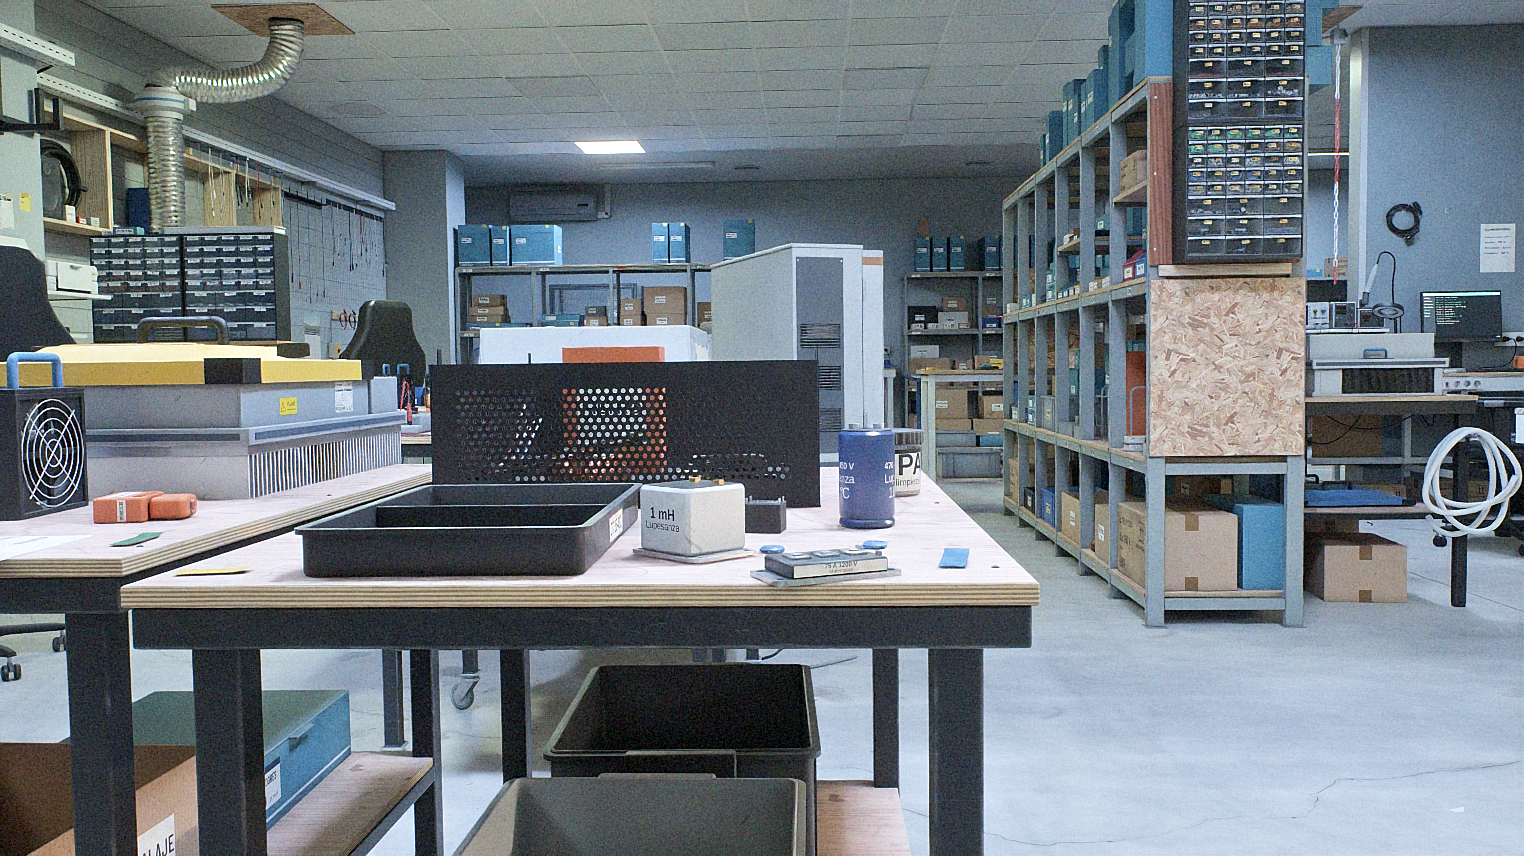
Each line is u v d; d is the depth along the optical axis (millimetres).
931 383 7390
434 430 1218
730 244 11180
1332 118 10194
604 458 1211
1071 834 2371
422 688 1785
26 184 5489
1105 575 4798
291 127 9180
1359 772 2705
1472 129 7387
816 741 1317
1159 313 4126
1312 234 12951
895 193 13141
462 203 11624
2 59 5335
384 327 6670
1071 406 5808
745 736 1654
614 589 790
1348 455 7470
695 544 871
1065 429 5579
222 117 8101
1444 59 7373
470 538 824
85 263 6555
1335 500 4650
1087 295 5063
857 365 3987
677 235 11202
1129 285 4381
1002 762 2804
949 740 813
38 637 4270
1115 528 4705
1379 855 2253
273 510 1238
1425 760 2780
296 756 1603
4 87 5346
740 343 4389
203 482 1349
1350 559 4584
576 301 13373
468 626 801
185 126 7404
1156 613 4196
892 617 787
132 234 5975
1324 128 10632
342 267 10150
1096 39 7600
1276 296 4104
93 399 1351
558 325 11341
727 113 9675
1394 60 7388
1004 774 2722
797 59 7999
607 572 837
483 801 2594
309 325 9467
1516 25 7342
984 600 779
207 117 7899
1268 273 4096
